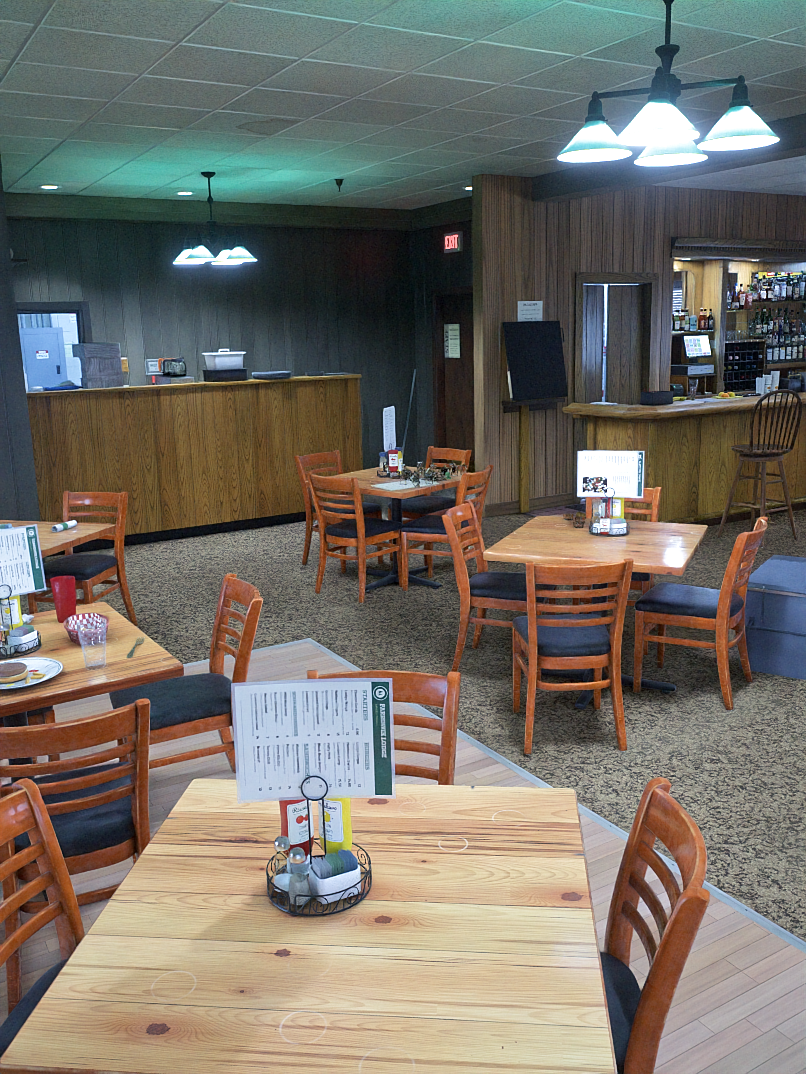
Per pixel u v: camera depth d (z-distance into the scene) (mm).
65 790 2464
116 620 3500
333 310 10642
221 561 7515
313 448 8878
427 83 5123
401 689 2658
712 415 8053
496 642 5428
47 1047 1410
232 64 4654
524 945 1610
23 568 3200
